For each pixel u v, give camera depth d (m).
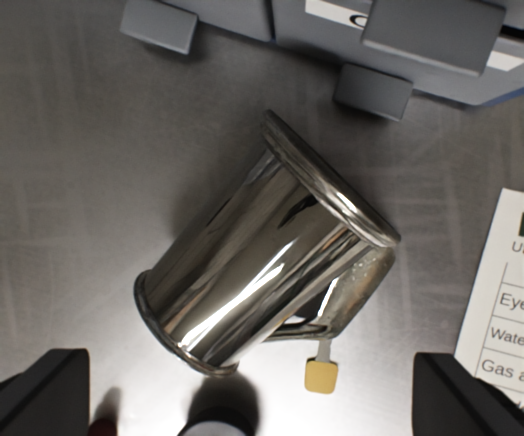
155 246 0.318
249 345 0.253
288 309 0.244
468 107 0.300
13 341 0.328
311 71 0.303
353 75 0.278
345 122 0.305
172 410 0.326
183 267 0.240
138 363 0.325
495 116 0.300
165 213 0.315
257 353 0.320
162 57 0.307
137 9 0.281
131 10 0.281
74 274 0.322
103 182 0.316
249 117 0.308
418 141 0.303
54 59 0.311
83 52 0.310
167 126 0.311
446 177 0.304
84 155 0.315
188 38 0.281
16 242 0.322
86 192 0.317
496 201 0.304
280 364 0.320
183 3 0.270
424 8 0.161
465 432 0.079
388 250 0.285
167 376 0.324
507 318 0.308
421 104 0.301
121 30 0.283
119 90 0.310
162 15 0.281
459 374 0.092
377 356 0.316
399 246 0.309
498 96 0.259
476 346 0.310
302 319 0.316
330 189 0.207
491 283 0.306
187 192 0.314
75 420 0.098
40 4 0.309
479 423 0.075
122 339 0.324
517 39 0.187
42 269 0.323
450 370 0.093
